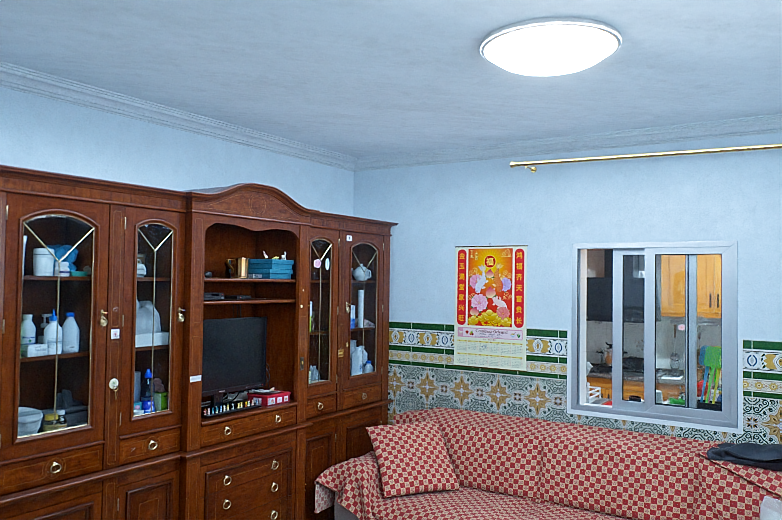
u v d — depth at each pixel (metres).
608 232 4.408
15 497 2.799
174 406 3.504
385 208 5.332
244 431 3.856
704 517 3.735
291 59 2.986
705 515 3.734
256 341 4.153
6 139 3.202
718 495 3.720
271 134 4.535
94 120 3.580
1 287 2.778
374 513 4.160
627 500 3.945
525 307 4.680
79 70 3.196
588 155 4.492
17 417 2.836
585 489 4.073
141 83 3.392
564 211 4.567
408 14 2.465
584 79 3.221
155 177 3.898
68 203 3.024
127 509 3.260
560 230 4.578
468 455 4.508
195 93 3.559
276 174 4.741
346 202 5.421
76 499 3.054
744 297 3.982
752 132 3.969
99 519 3.149
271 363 4.445
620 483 3.982
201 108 3.870
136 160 3.793
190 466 3.528
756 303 3.948
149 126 3.865
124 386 3.259
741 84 3.274
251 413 3.888
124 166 3.729
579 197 4.516
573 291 4.513
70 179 2.994
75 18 2.555
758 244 3.951
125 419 3.263
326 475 4.363
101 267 3.158
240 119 4.122
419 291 5.147
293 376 4.343
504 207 4.798
